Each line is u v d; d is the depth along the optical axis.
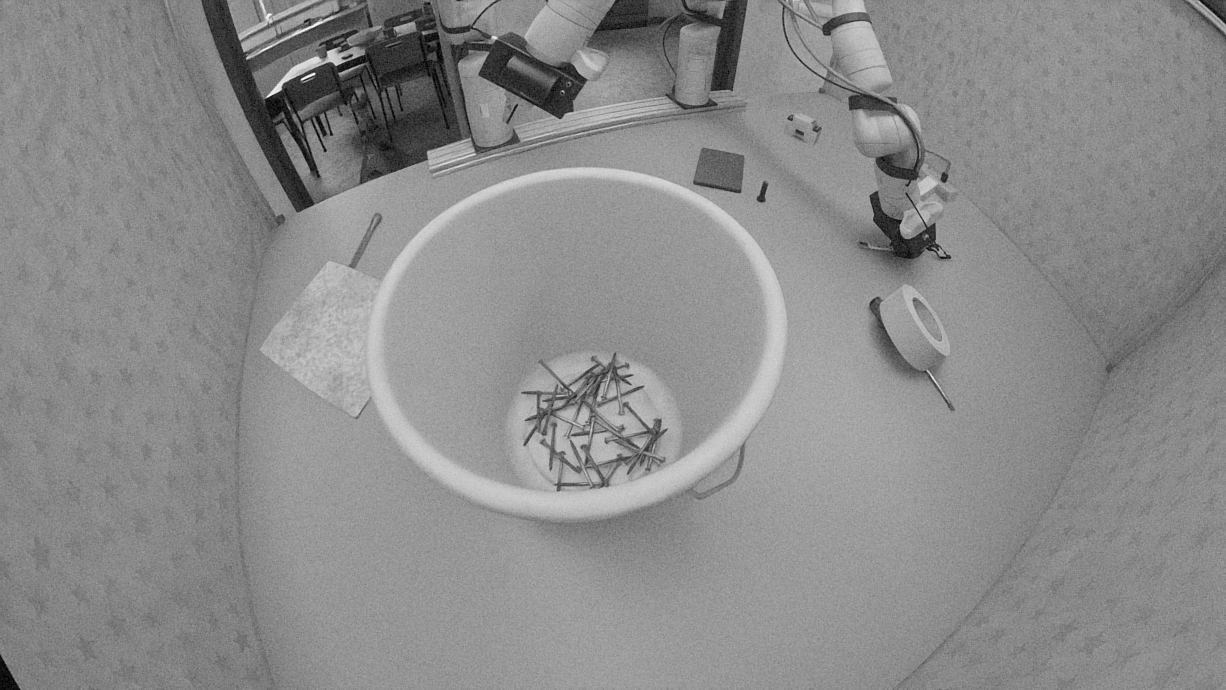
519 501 0.190
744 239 0.305
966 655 0.258
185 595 0.194
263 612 0.298
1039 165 0.635
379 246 0.681
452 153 0.814
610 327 0.511
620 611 0.373
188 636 0.162
